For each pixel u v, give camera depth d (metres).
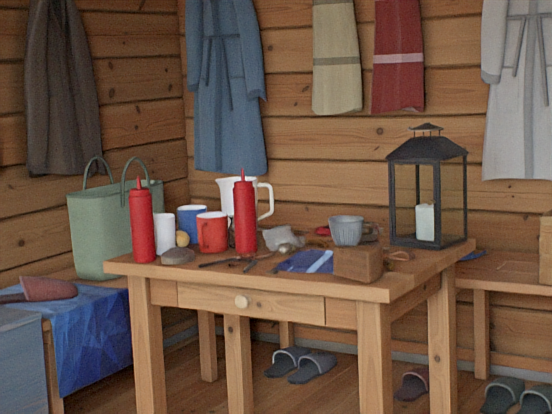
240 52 3.398
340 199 3.388
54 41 2.926
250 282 2.010
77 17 2.978
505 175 2.920
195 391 3.156
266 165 3.461
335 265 1.948
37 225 3.021
